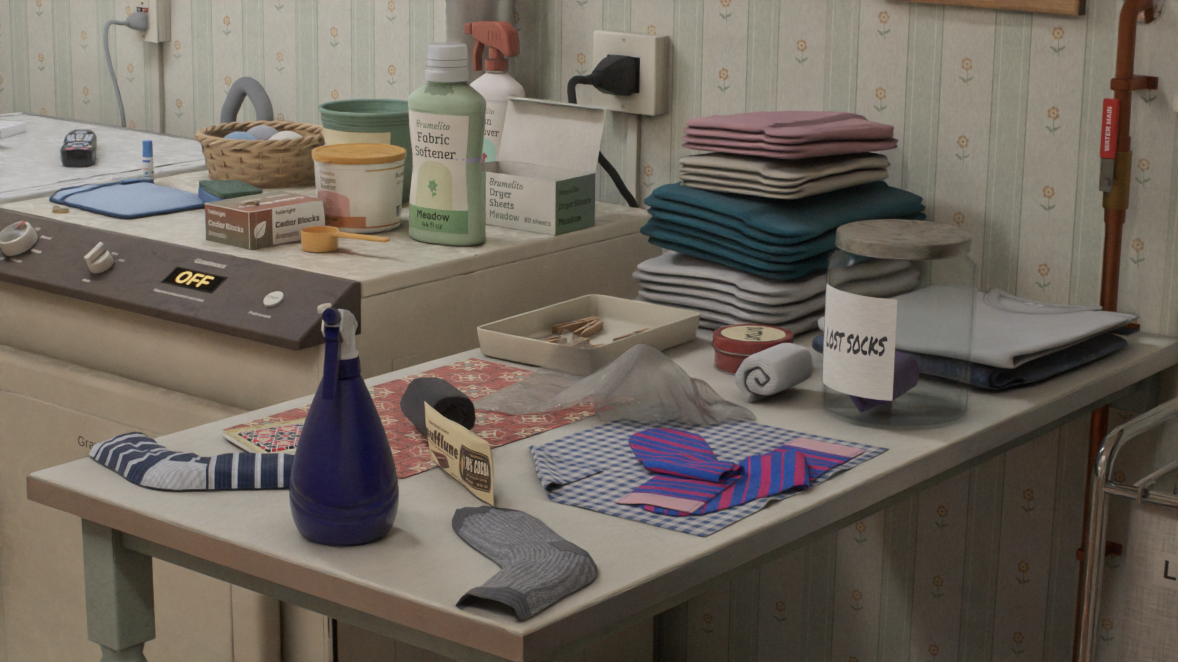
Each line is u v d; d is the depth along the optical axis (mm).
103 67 3965
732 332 2576
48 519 2940
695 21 3134
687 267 2765
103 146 3582
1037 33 2805
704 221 2738
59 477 2128
